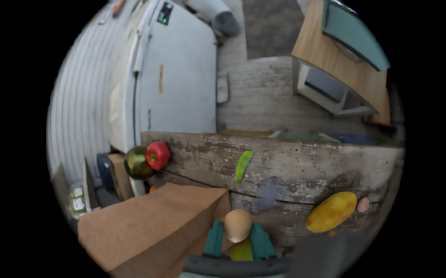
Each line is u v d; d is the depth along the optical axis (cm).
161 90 65.2
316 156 20.1
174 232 15.4
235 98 119.8
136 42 42.4
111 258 5.9
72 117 47.3
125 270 5.7
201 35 86.4
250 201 27.9
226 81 116.2
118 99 50.5
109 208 19.9
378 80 17.6
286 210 23.8
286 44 87.3
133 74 47.2
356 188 15.4
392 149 9.5
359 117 65.7
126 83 45.1
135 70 44.9
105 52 61.7
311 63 31.9
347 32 13.5
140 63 45.9
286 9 75.1
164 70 64.3
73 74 38.0
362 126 64.9
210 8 85.4
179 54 71.6
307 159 21.1
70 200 19.2
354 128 69.8
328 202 16.1
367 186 13.7
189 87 85.1
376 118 45.0
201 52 90.5
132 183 48.3
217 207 27.7
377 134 55.2
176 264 14.0
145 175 36.3
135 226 14.7
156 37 52.5
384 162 11.1
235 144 28.0
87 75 52.8
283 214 24.2
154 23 47.3
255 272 5.8
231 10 103.8
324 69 30.0
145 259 9.3
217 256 8.5
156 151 33.6
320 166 19.8
